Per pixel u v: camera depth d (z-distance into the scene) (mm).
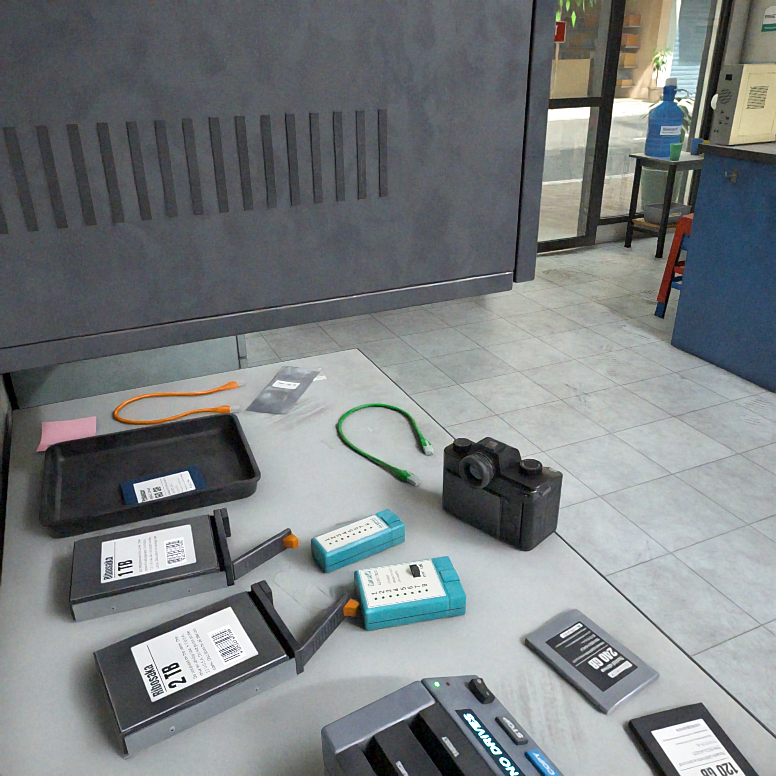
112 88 348
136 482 912
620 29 4431
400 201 436
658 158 4463
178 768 561
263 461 976
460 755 482
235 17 358
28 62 330
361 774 471
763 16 4665
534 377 2994
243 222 401
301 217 414
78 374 1219
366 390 1174
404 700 524
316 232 421
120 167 364
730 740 570
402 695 528
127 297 391
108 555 755
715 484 2253
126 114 355
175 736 587
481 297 3954
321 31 378
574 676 629
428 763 477
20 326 374
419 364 3130
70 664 657
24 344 380
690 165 4440
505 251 483
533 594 734
